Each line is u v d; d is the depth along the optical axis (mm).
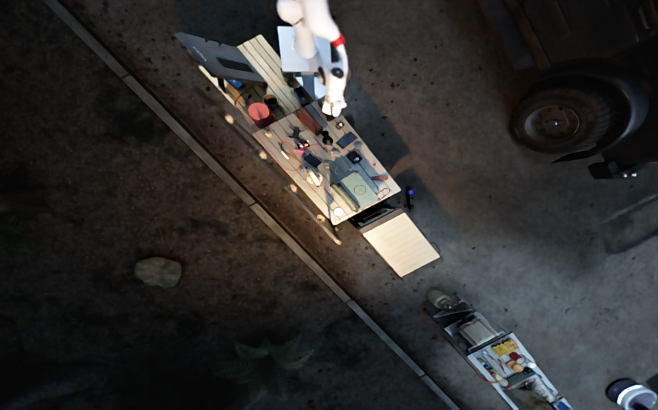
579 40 1631
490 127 2449
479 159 2508
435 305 2577
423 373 2891
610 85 1690
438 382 3074
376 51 2188
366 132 2328
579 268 2936
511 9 1814
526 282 2896
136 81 1952
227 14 2008
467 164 2505
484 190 2584
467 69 2306
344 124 1617
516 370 2015
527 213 2701
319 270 2459
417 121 2358
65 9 1803
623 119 1785
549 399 2155
